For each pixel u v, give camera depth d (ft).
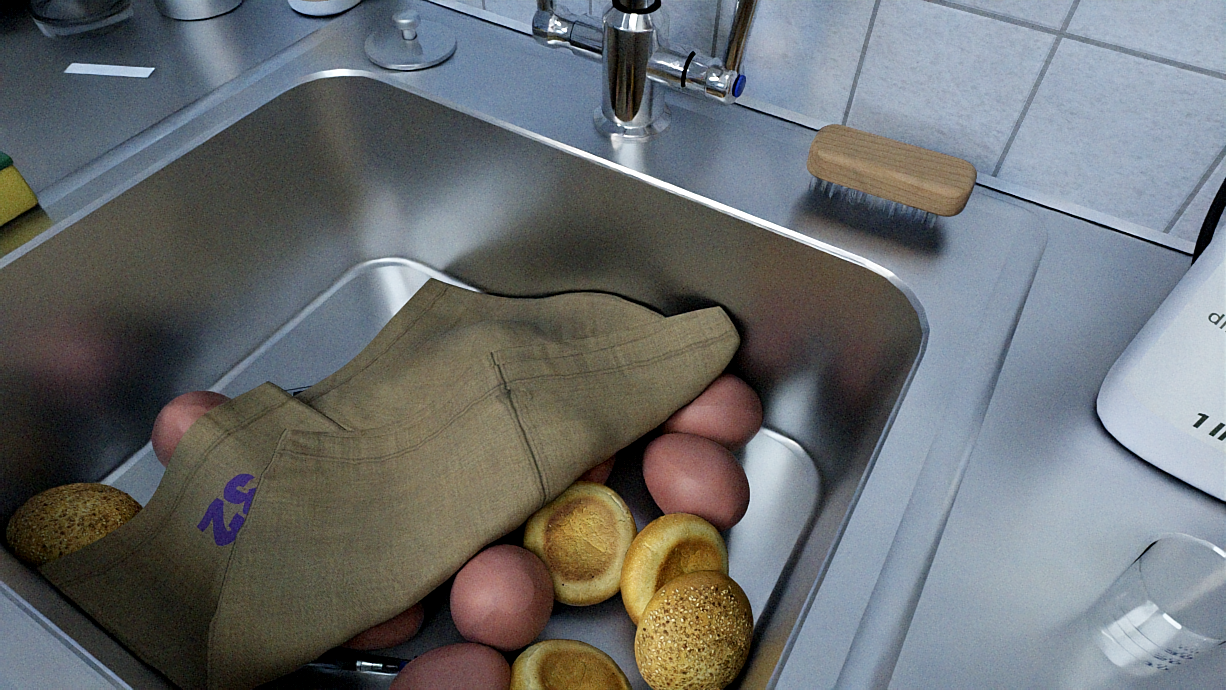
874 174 1.484
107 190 1.573
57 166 1.632
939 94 1.571
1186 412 1.104
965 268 1.465
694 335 1.731
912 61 1.556
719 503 1.598
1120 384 1.190
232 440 1.615
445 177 1.960
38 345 1.550
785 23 1.642
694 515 1.572
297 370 2.002
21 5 2.067
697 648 1.387
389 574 1.425
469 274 2.162
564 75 1.873
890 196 1.501
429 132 1.888
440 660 1.349
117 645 1.298
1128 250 1.515
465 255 2.117
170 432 1.607
